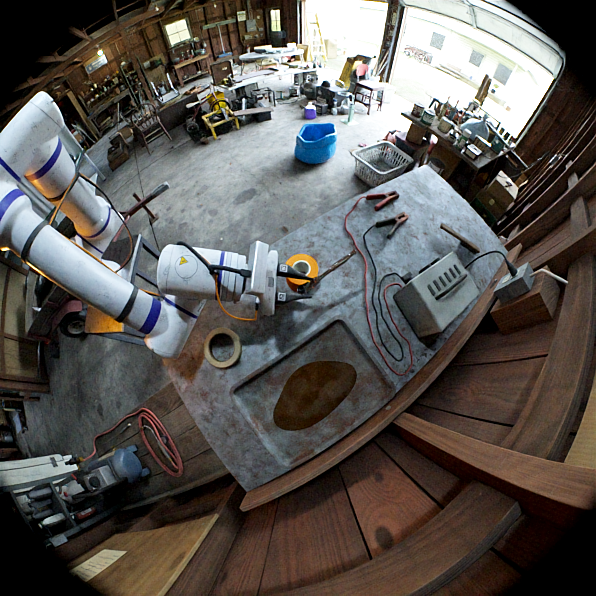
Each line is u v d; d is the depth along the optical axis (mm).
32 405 1083
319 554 205
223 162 2056
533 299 322
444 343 559
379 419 447
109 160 2080
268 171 1972
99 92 2049
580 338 140
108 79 1870
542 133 1057
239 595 115
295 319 595
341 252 657
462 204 742
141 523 401
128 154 2329
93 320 674
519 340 368
